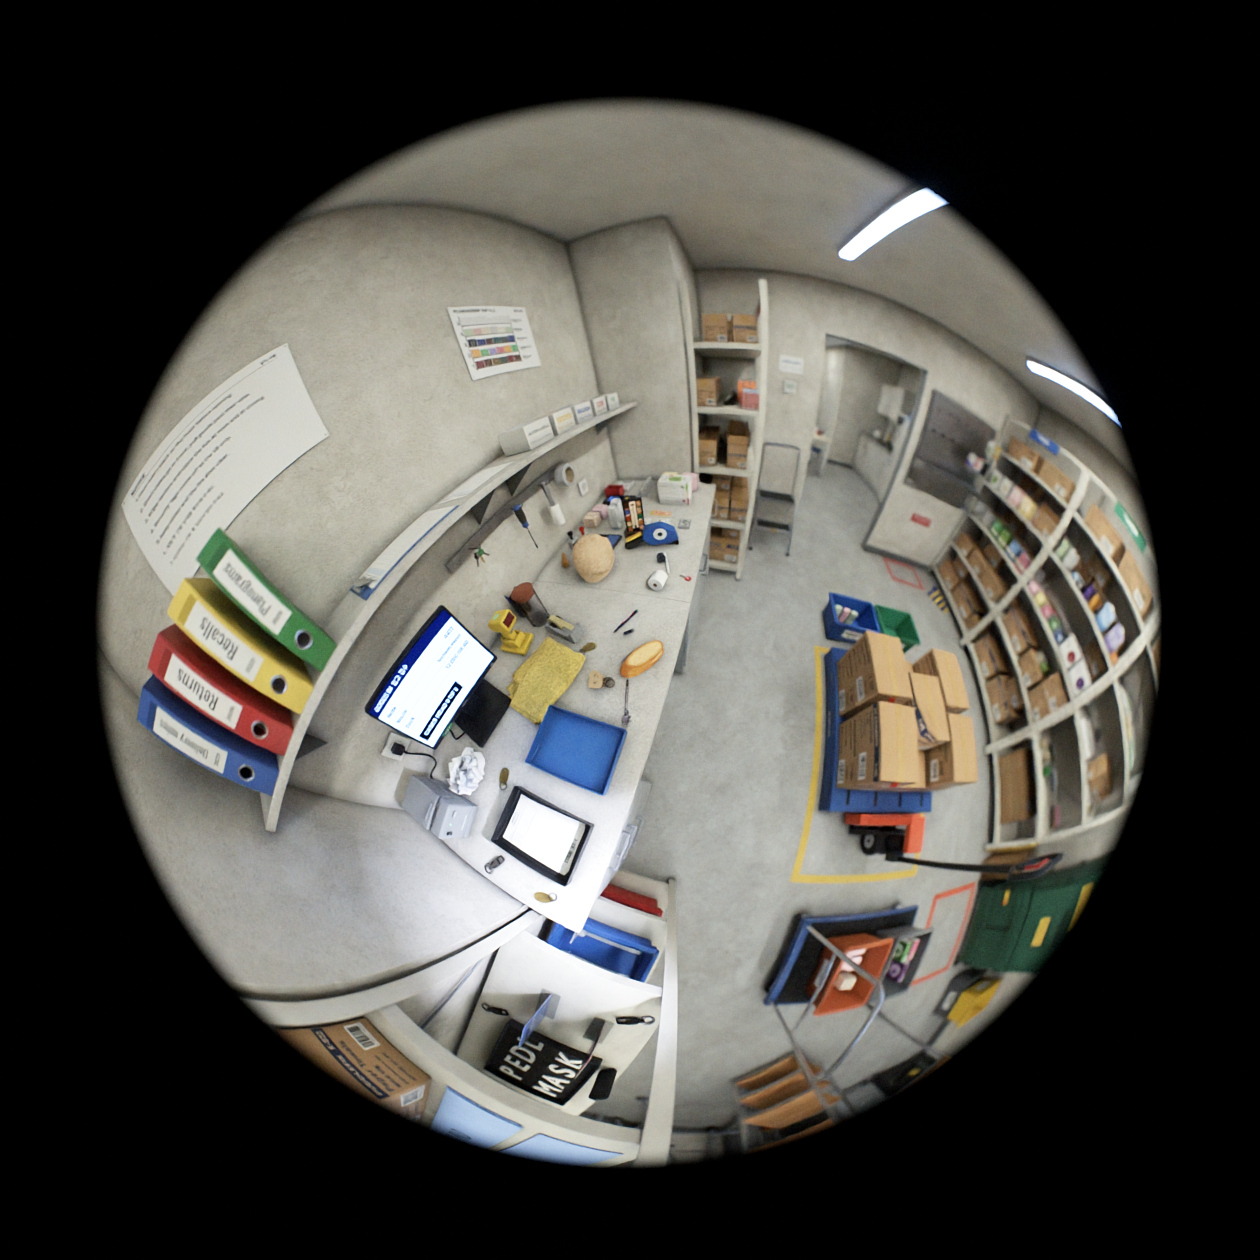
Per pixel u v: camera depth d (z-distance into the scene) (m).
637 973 0.401
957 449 0.730
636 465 1.559
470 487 0.554
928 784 0.649
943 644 1.319
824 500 2.828
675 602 0.928
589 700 0.760
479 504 0.686
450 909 0.276
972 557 1.059
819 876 0.796
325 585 0.338
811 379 1.151
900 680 0.871
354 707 0.437
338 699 0.391
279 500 0.174
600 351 0.937
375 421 0.315
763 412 1.005
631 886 0.914
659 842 1.133
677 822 1.186
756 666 1.655
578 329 0.781
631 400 1.176
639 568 1.066
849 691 1.154
